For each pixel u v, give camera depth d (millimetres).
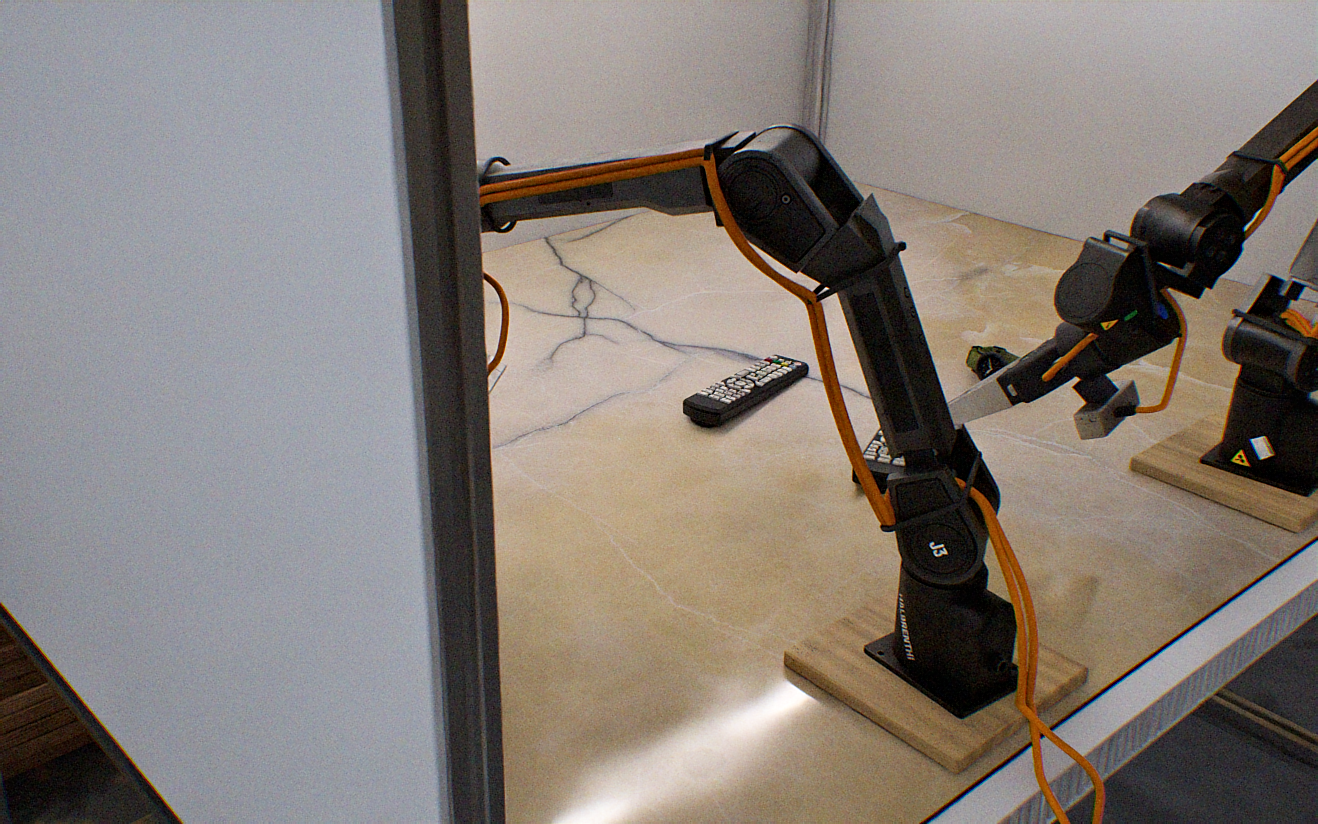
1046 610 1131
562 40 1924
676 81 2098
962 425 997
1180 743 2265
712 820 901
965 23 2064
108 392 766
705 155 909
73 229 730
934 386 952
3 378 924
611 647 1074
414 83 457
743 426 1440
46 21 669
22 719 2006
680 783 932
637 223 2089
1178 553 1217
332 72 474
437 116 475
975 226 2084
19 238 806
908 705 991
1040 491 1317
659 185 943
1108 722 1006
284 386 583
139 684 886
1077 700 1023
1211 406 1498
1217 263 1151
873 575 1175
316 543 605
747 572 1176
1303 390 1270
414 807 602
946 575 962
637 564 1186
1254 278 1840
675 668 1049
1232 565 1200
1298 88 1733
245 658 718
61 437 861
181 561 754
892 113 2213
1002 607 971
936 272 1892
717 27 2119
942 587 982
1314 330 1235
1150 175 1908
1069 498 1305
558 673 1042
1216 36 1790
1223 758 2235
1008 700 999
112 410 770
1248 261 1839
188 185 598
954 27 2081
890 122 2221
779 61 2239
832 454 1382
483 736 588
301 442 586
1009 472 1352
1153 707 1035
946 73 2114
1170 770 2205
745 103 2217
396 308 488
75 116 678
